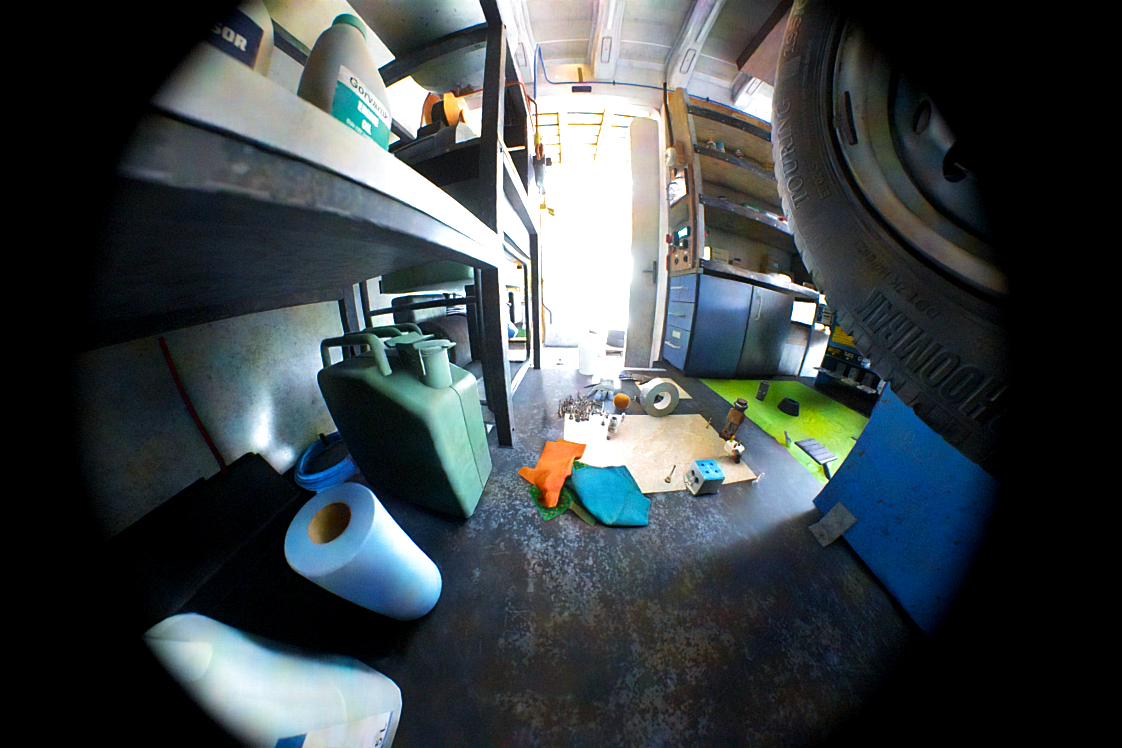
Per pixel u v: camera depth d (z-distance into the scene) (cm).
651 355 132.0
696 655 8.0
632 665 9.2
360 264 25.1
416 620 13.8
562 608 17.4
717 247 87.0
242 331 21.3
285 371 34.2
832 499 14.0
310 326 40.8
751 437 44.7
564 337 371.5
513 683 8.4
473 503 32.4
